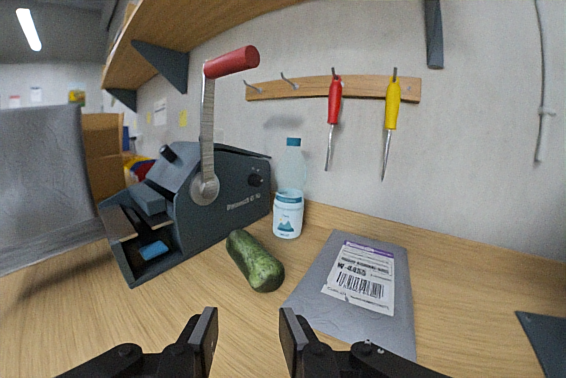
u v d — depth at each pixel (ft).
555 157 0.423
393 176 1.130
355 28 0.981
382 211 1.223
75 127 0.632
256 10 1.203
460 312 0.541
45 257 0.337
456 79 0.741
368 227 1.224
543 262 0.481
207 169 0.861
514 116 0.570
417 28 0.765
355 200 1.320
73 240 0.486
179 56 1.919
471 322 0.469
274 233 1.219
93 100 7.987
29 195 0.439
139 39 1.356
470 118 0.756
